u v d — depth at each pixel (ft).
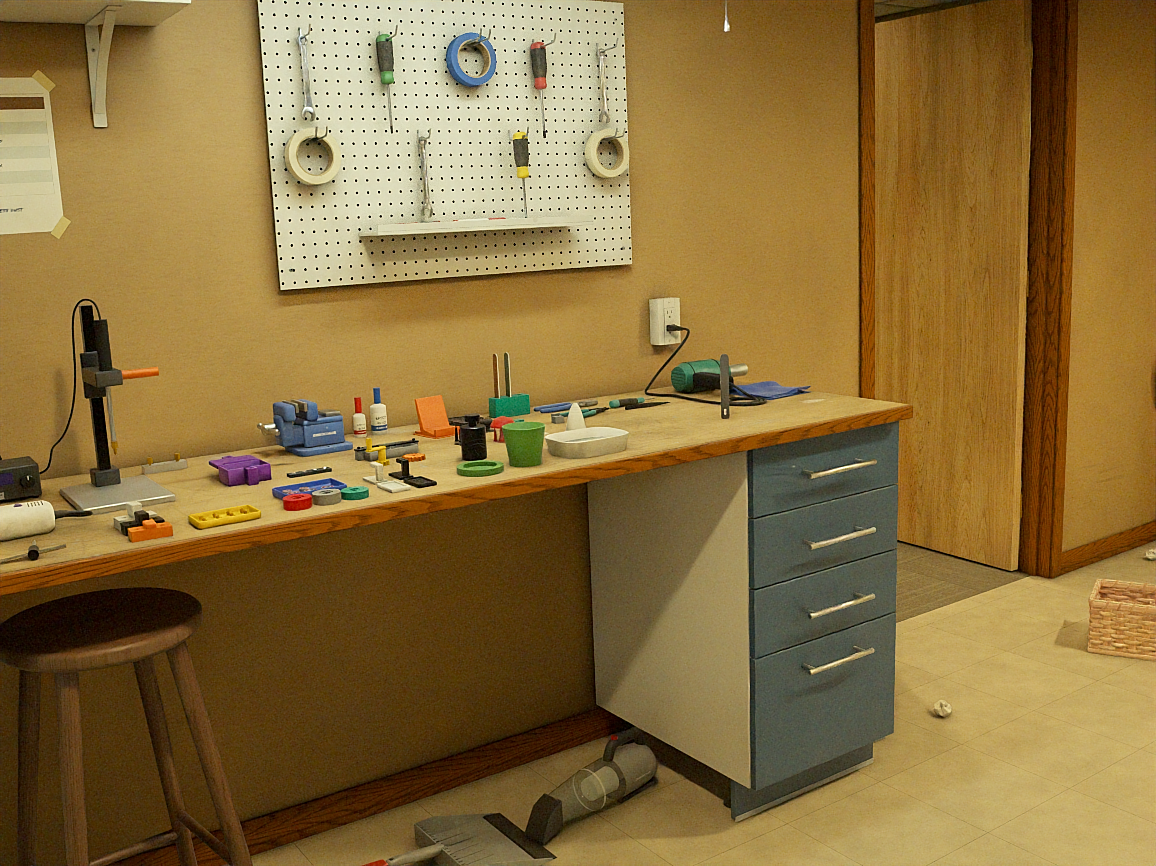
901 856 7.816
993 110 12.994
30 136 6.779
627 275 9.398
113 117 7.032
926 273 14.161
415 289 8.351
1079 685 10.422
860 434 8.264
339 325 8.059
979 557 14.050
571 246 8.963
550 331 9.052
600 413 8.563
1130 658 10.966
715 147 9.738
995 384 13.507
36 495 6.545
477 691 9.115
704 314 9.912
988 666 10.969
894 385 14.860
